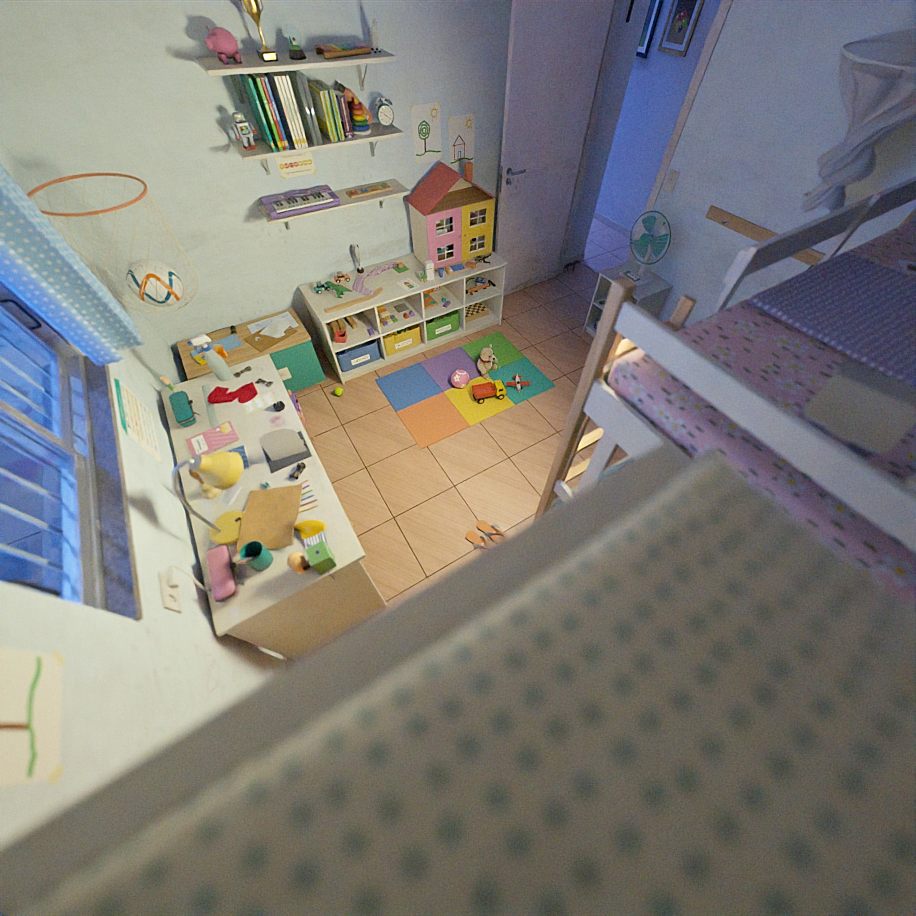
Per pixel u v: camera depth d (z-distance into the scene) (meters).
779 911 0.170
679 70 3.461
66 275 1.212
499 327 3.475
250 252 2.494
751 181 2.282
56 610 0.797
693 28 3.259
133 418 1.545
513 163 2.851
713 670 0.224
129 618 0.986
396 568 2.187
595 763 0.199
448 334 3.291
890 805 0.191
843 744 0.204
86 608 0.868
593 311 3.310
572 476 1.931
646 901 0.171
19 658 0.687
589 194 3.637
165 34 1.773
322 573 1.428
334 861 0.180
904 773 0.199
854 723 0.210
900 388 0.827
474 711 0.216
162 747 0.286
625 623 0.241
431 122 2.528
